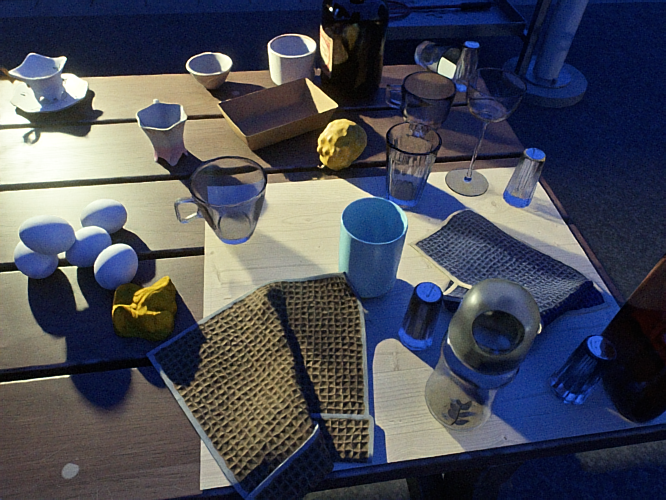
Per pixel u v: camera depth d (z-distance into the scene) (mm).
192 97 860
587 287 594
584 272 630
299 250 635
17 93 830
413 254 638
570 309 586
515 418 498
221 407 491
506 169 761
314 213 681
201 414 486
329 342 545
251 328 549
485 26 2148
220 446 466
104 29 2539
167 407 494
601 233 1706
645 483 1164
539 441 486
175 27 2585
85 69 2277
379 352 542
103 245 587
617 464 1190
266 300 561
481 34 2172
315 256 629
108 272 555
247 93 876
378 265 530
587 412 506
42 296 575
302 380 514
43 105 819
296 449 452
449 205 702
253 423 473
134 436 474
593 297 596
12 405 489
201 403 493
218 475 452
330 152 708
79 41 2447
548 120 2151
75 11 2656
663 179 1914
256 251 631
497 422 495
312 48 876
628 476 1173
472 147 797
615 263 1617
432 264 628
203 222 664
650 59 2559
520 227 678
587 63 2504
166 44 2462
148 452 464
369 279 547
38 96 814
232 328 551
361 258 525
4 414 483
